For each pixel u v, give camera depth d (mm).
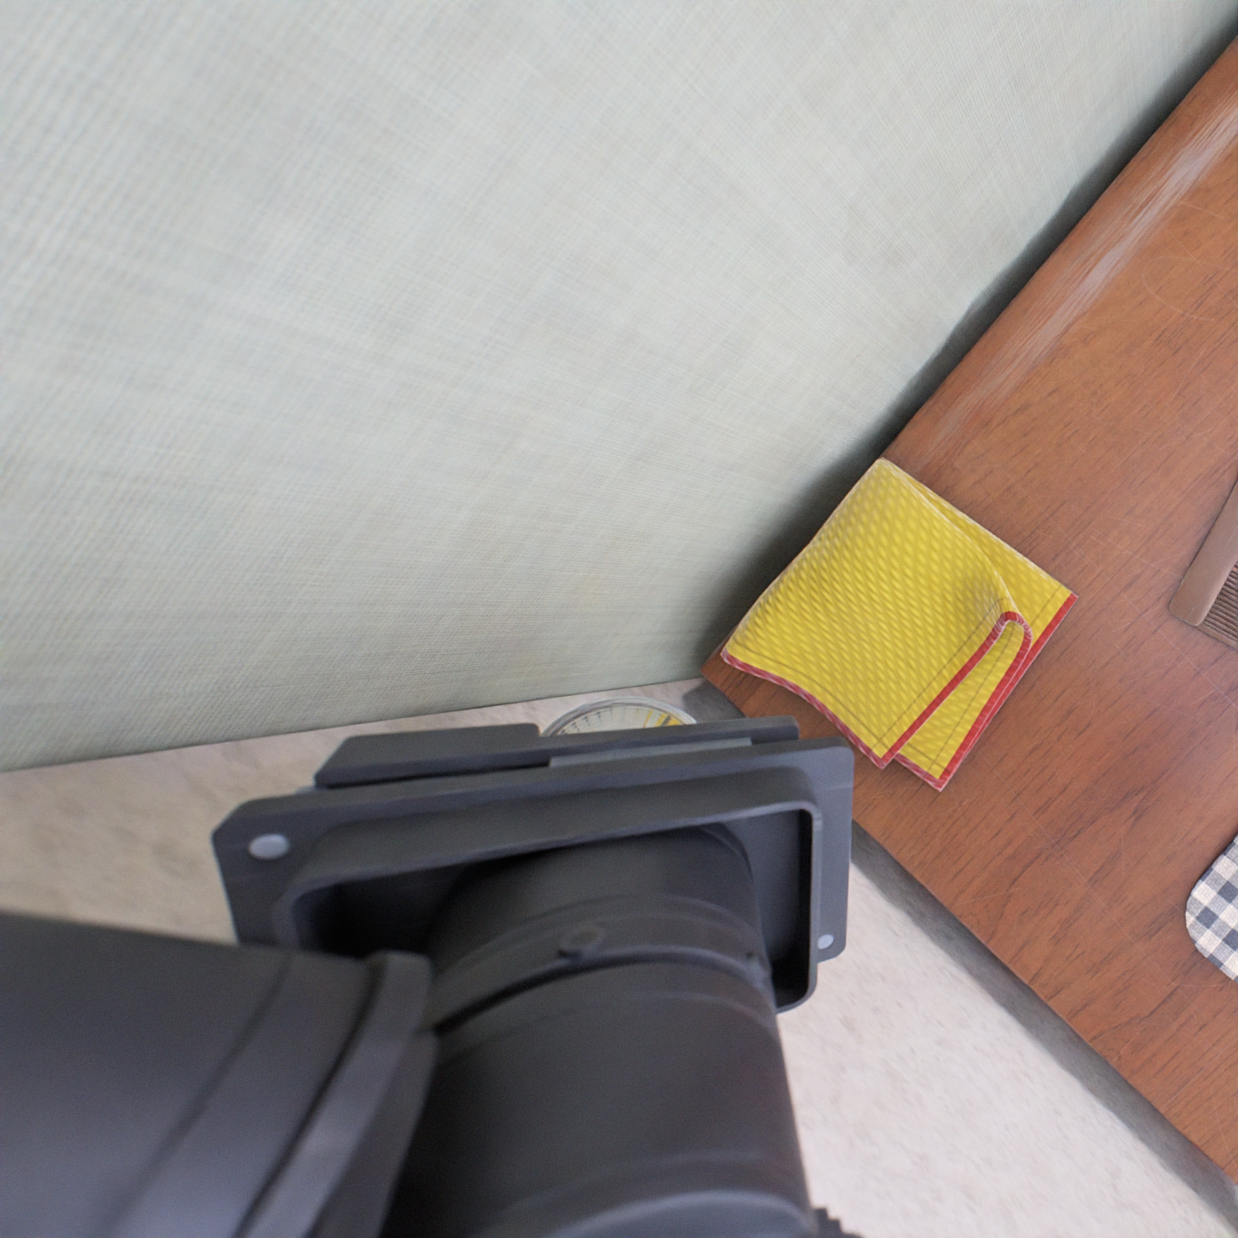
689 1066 95
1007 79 234
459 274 153
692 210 183
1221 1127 322
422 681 227
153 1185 57
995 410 312
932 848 326
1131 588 311
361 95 122
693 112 166
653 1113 87
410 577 197
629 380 205
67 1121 55
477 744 147
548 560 231
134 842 160
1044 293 307
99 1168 55
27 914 66
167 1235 56
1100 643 314
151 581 150
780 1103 104
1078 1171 291
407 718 231
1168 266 302
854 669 312
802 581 293
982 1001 331
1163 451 306
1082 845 320
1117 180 302
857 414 307
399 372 157
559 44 138
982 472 314
